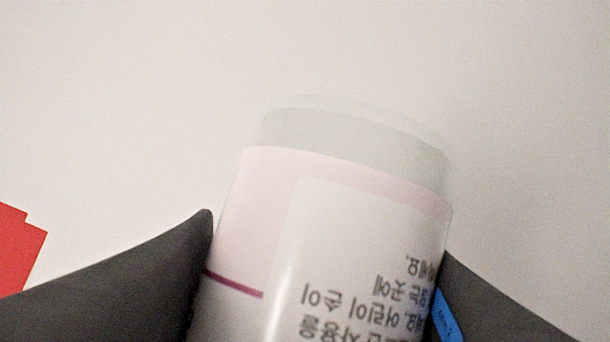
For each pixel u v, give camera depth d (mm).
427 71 175
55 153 172
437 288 78
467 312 67
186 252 76
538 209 175
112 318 52
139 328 56
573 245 175
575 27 176
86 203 172
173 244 74
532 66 176
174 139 173
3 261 171
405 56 175
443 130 175
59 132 172
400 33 175
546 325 62
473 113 175
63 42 173
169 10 174
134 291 58
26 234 171
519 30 176
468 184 175
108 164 172
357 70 175
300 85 174
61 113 172
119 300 55
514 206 175
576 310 175
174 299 69
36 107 172
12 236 171
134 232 172
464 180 175
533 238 175
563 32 176
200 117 173
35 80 172
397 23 175
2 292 170
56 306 51
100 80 173
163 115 173
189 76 173
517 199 175
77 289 55
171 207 172
